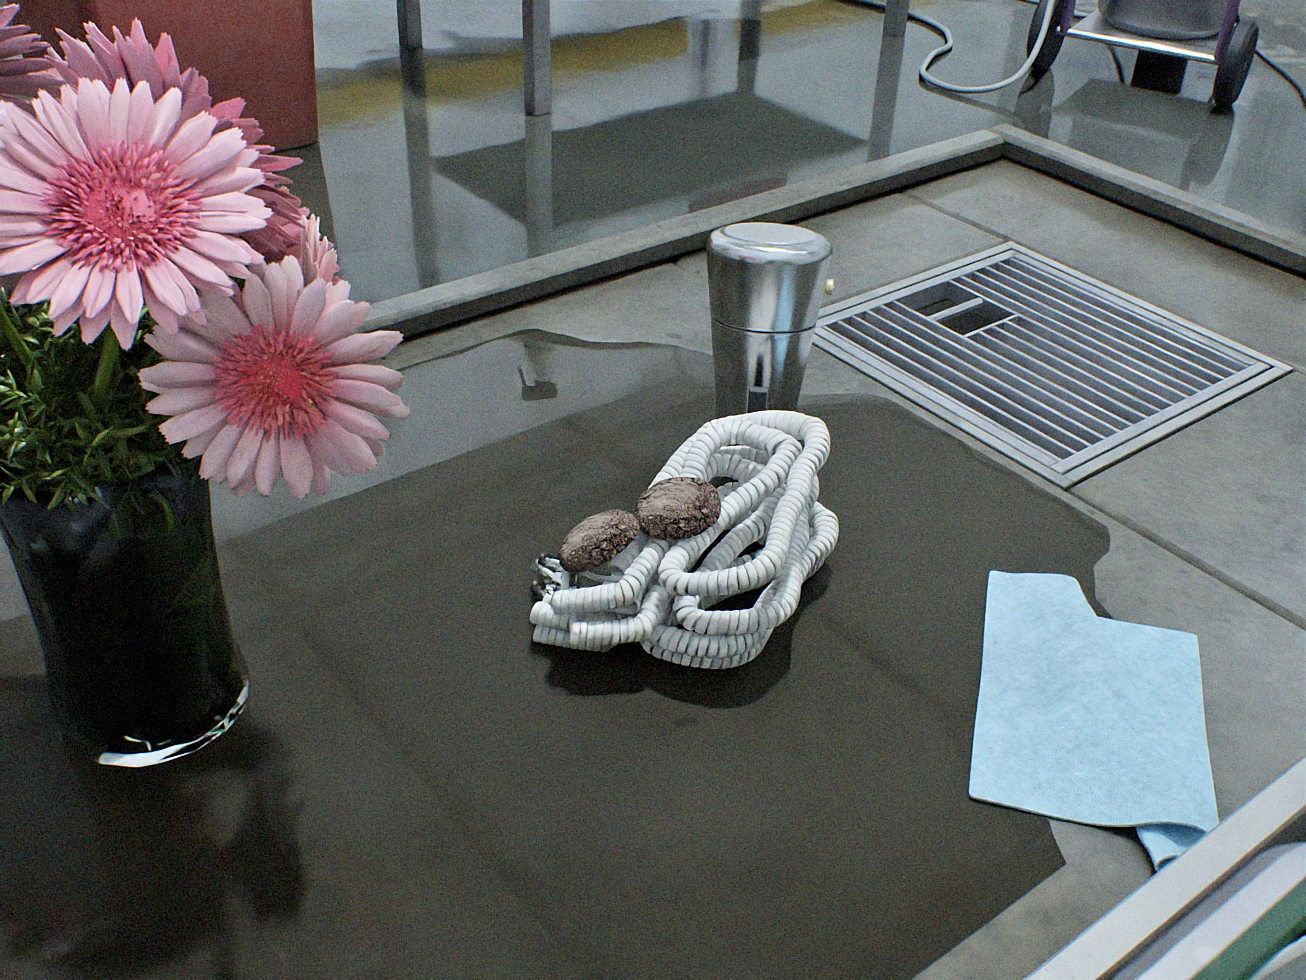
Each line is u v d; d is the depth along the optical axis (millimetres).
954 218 1539
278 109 2183
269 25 2103
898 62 2741
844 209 1550
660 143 2318
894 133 2397
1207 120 2510
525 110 2427
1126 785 812
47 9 2014
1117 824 792
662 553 887
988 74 2695
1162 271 1440
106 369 656
